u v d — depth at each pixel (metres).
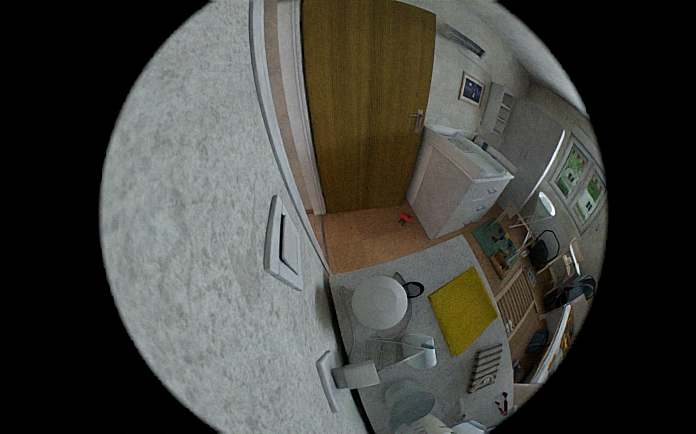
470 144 1.022
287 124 0.872
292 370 0.064
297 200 0.247
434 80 0.759
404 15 0.264
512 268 1.034
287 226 0.146
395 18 0.296
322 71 0.598
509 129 1.108
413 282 0.336
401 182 1.419
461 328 0.248
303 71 0.610
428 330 0.268
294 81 0.615
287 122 0.861
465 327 0.247
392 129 0.979
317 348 0.140
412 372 0.196
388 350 0.246
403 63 0.578
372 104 0.817
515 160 1.199
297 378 0.062
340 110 0.828
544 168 0.697
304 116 0.822
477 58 0.478
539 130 0.574
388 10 0.245
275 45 0.395
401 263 0.398
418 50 0.484
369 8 0.242
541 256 0.754
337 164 1.167
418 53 0.503
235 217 0.072
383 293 0.219
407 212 1.641
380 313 0.203
